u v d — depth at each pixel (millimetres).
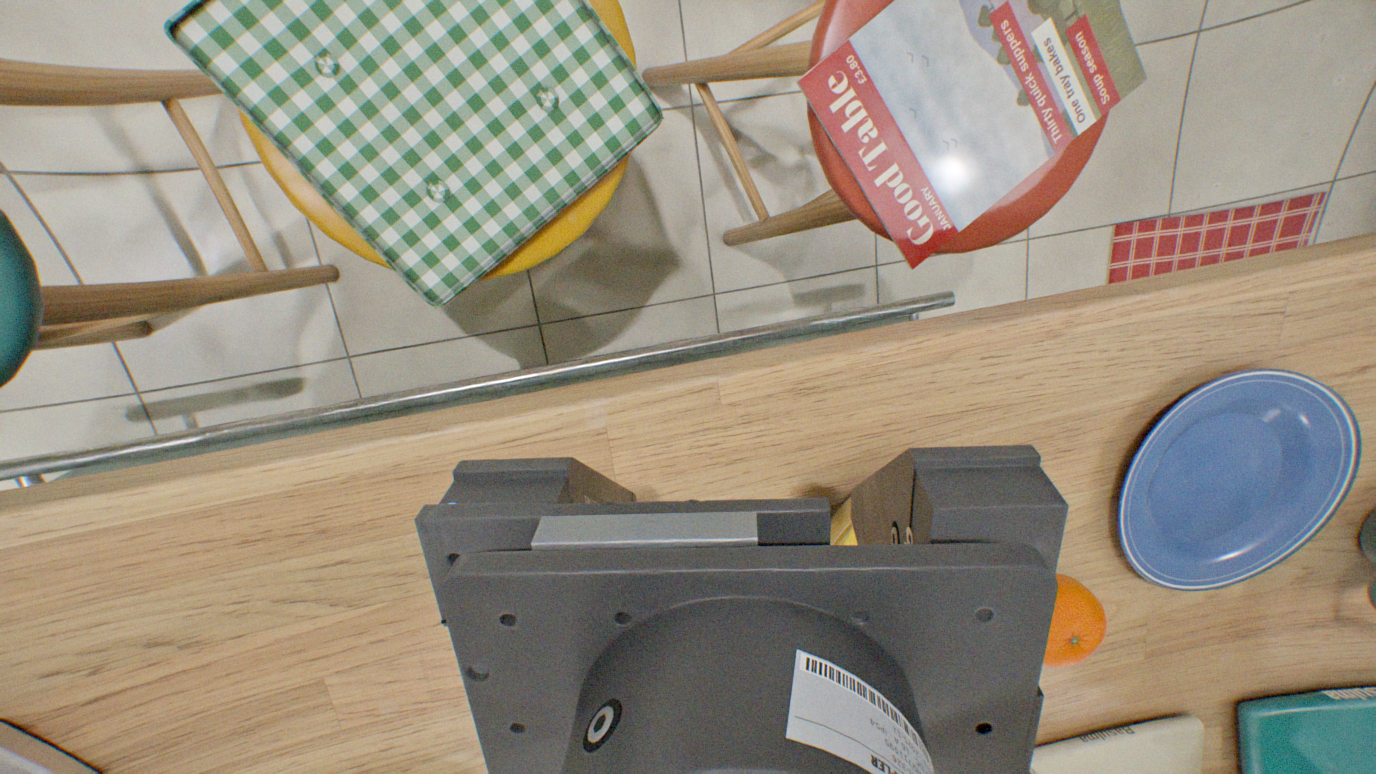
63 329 909
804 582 116
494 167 572
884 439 453
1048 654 479
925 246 694
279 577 399
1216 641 573
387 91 539
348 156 549
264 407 1239
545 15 548
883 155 658
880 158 659
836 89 630
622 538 125
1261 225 1543
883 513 181
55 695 394
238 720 420
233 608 399
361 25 524
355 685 429
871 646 118
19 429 1180
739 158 1073
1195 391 473
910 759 102
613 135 587
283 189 576
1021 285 1475
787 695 101
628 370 1330
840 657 110
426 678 437
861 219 690
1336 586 574
